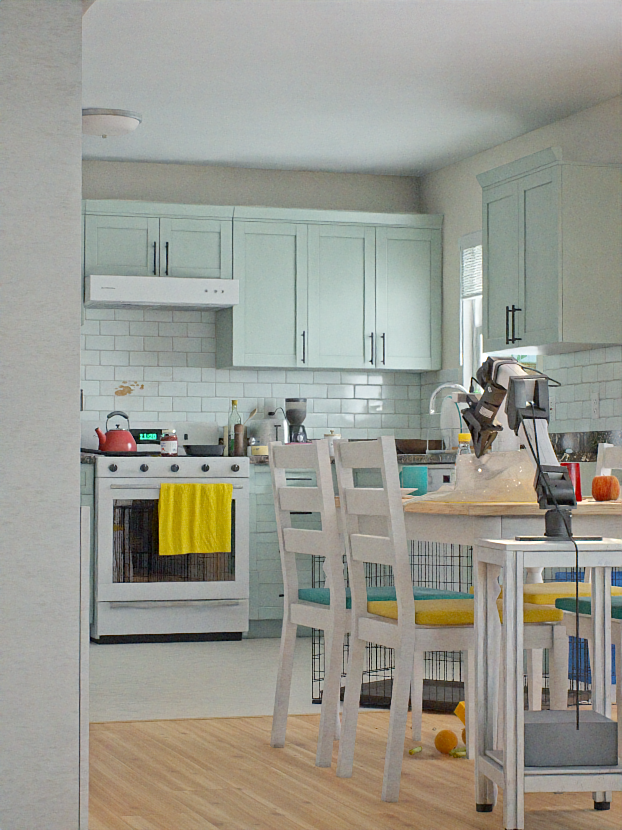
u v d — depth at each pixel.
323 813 4.681
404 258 10.113
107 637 9.298
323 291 9.974
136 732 6.139
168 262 9.681
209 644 9.288
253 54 7.439
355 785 5.101
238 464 9.453
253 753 5.681
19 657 3.812
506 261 8.551
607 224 8.089
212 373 10.115
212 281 9.654
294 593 5.823
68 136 3.872
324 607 5.863
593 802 4.840
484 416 5.048
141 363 10.003
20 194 3.840
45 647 3.828
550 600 5.619
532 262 8.283
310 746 5.827
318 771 5.339
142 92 8.184
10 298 3.828
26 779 3.810
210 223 9.794
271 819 4.599
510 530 4.834
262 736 6.048
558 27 6.984
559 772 4.396
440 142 9.415
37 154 3.852
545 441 4.696
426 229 10.147
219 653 8.825
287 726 6.287
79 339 3.867
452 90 8.135
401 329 10.097
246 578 9.443
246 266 9.853
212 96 8.269
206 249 9.792
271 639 9.570
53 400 3.848
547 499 4.574
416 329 10.122
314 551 5.568
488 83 7.989
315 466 5.459
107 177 9.979
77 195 3.874
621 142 8.203
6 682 3.803
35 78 3.855
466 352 9.884
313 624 5.620
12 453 3.820
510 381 4.789
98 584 9.222
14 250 3.833
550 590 5.708
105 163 9.978
